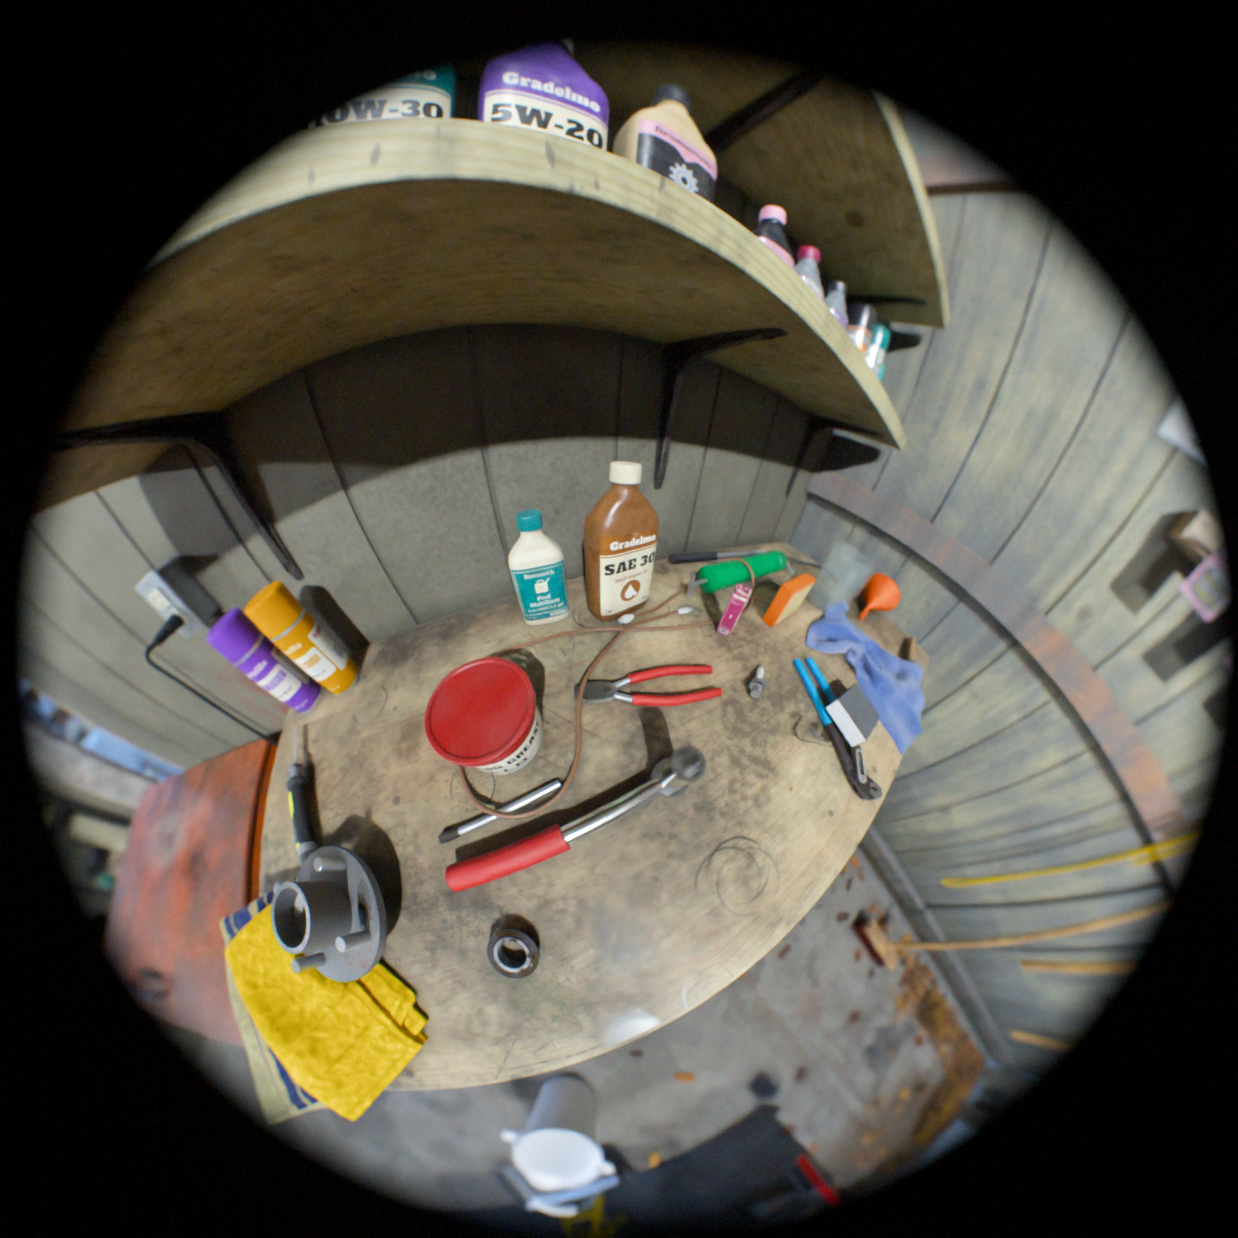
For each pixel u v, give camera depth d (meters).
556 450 0.295
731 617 0.358
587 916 0.141
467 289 0.068
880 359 0.178
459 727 0.186
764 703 0.305
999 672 0.237
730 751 0.259
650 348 0.221
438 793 0.199
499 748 0.178
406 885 0.126
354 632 0.299
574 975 0.101
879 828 0.594
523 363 0.187
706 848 0.187
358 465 0.169
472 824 0.179
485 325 0.132
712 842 0.191
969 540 0.258
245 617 0.117
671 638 0.378
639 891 0.160
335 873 0.089
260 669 0.137
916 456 0.299
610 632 0.379
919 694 0.280
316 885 0.064
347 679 0.251
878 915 0.440
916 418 0.248
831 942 0.426
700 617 0.417
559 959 0.110
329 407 0.103
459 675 0.223
